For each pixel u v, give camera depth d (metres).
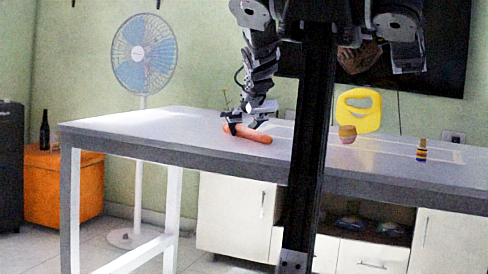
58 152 2.942
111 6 3.130
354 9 1.046
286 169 1.415
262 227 2.575
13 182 2.696
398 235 2.491
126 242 2.802
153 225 3.199
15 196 2.719
